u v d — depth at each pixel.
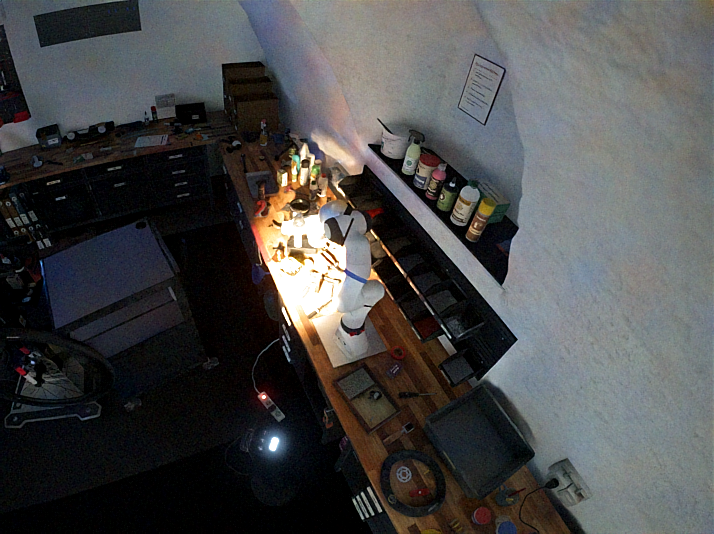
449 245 1.625
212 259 3.167
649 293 0.555
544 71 0.414
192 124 3.230
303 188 2.698
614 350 0.782
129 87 2.902
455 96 1.844
